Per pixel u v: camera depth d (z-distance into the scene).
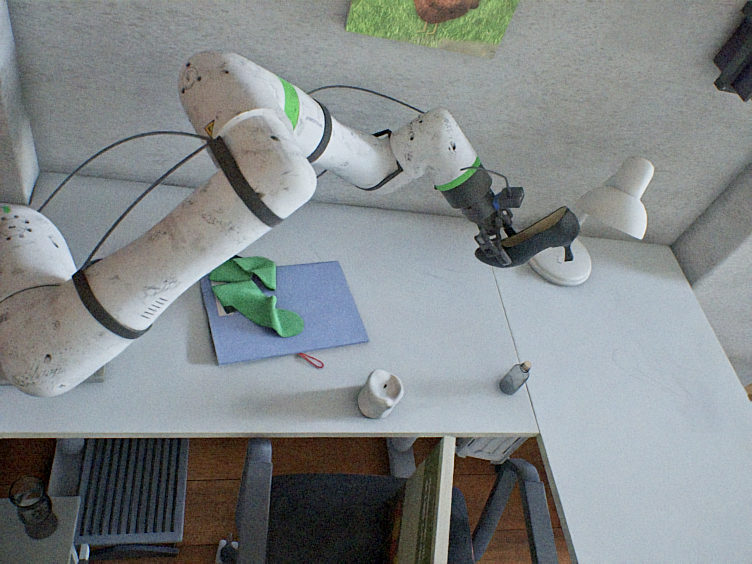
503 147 1.463
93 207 1.324
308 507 1.284
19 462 1.660
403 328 1.356
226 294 1.261
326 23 1.162
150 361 1.147
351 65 1.239
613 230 1.766
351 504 1.313
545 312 1.505
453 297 1.452
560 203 1.646
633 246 1.760
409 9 1.138
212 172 1.415
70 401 1.063
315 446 1.916
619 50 1.288
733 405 1.488
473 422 1.259
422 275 1.467
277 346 1.227
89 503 1.575
